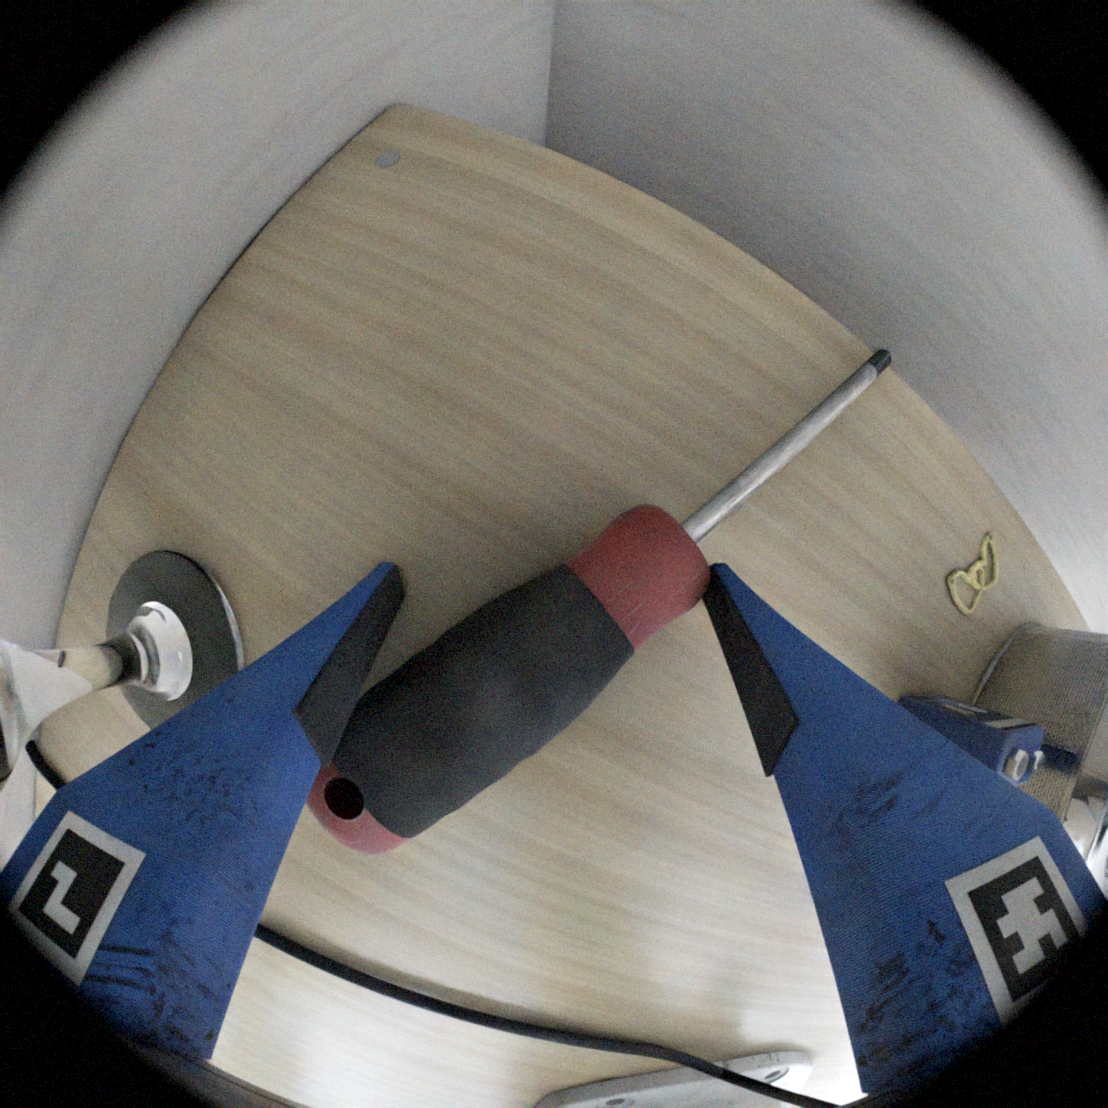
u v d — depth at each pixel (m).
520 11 0.111
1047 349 0.135
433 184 0.109
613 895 0.108
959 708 0.097
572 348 0.111
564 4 0.117
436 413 0.108
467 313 0.109
